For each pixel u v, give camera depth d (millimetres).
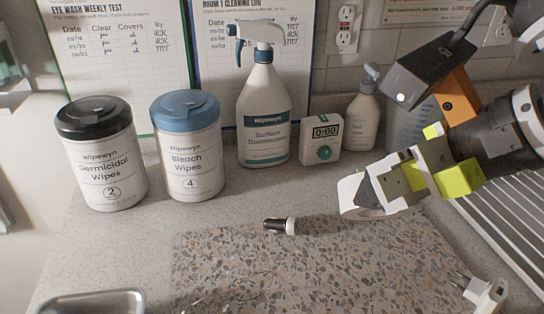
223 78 667
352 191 355
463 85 266
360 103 687
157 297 459
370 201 293
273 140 661
